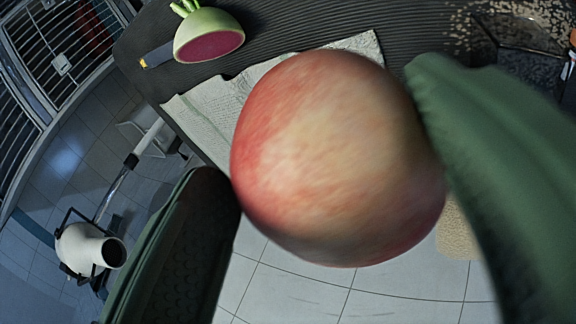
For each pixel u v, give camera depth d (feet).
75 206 3.410
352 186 0.166
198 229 0.222
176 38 0.646
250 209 0.219
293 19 0.710
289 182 0.177
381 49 0.683
